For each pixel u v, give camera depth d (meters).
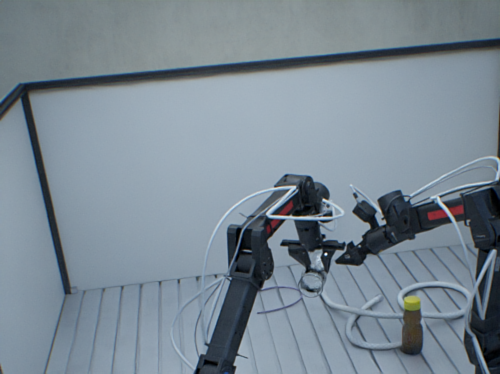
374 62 2.356
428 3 2.421
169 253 2.525
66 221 2.430
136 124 2.333
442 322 2.163
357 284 2.437
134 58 2.371
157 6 2.317
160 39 2.358
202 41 2.377
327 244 1.975
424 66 2.383
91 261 2.498
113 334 2.237
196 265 2.556
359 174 2.503
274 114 2.380
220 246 2.540
